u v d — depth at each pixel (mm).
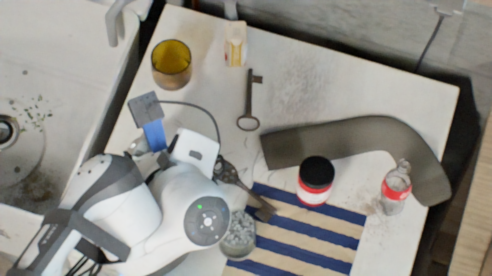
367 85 2173
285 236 2032
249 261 2010
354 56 2339
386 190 1970
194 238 1492
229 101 2154
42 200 2383
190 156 1624
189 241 1493
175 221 1495
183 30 2223
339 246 2024
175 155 1614
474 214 2024
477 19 2085
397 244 2029
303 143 2091
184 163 1614
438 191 2053
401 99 2160
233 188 2075
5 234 2215
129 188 1488
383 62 2323
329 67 2190
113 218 1487
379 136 2097
